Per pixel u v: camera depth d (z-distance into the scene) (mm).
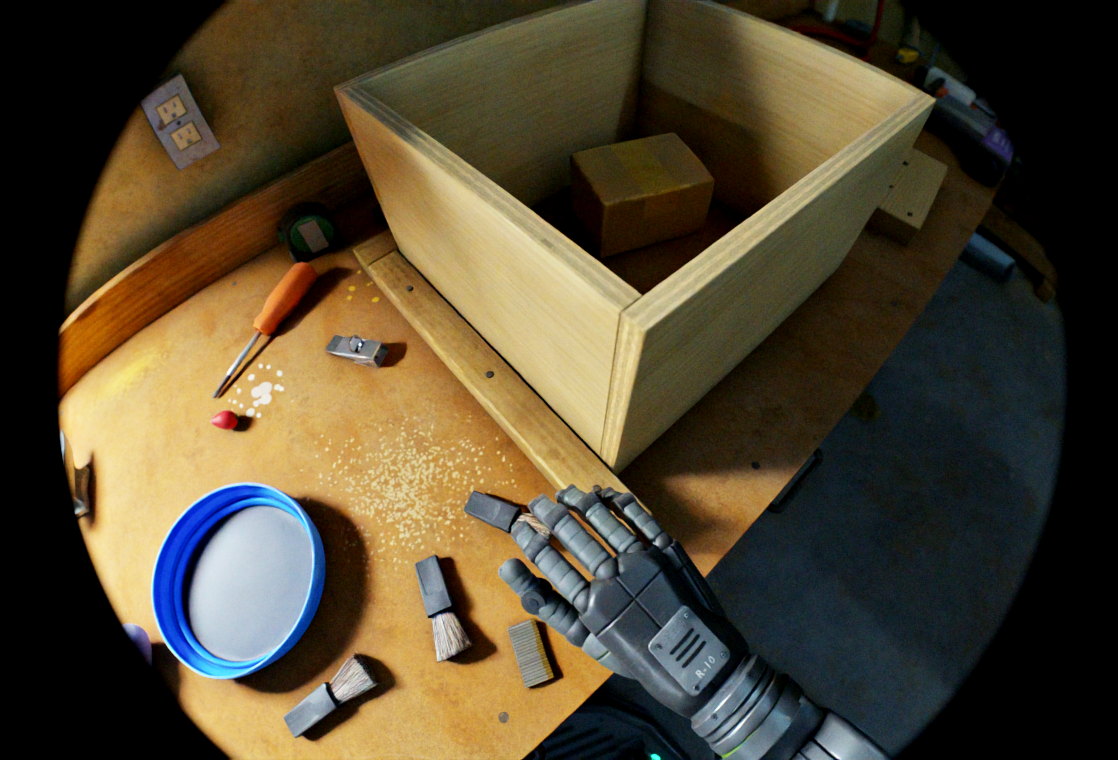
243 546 403
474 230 324
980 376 1492
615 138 681
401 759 318
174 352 536
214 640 358
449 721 334
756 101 517
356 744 323
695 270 247
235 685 341
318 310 564
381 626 373
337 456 458
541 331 340
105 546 400
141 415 487
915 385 1480
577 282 249
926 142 770
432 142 322
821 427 464
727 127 571
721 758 235
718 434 463
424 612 380
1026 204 1803
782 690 225
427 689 347
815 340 523
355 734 327
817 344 520
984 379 1485
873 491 1291
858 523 1243
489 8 653
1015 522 1202
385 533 416
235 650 354
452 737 328
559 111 571
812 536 1231
